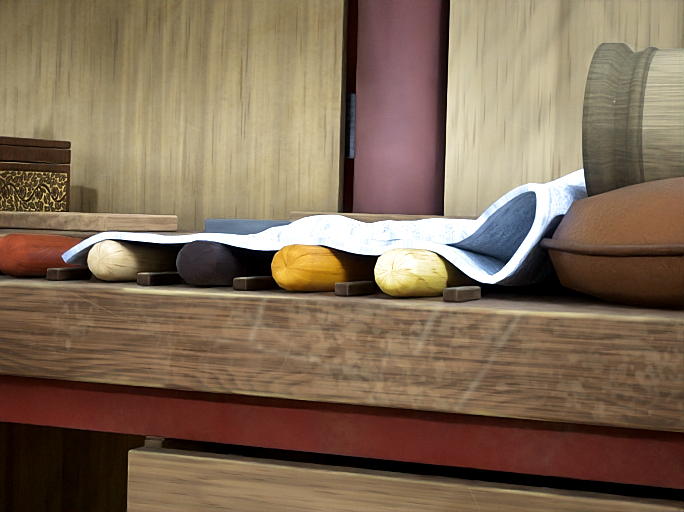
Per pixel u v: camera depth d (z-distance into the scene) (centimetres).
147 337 86.4
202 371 85.0
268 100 151.3
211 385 84.8
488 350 78.1
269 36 151.2
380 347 80.6
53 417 95.0
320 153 149.1
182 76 155.2
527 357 77.3
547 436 82.1
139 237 90.9
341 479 84.8
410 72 143.7
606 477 80.8
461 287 82.8
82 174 160.3
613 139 86.4
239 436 89.7
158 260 94.1
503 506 81.0
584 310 77.9
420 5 143.7
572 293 93.7
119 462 158.9
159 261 94.2
